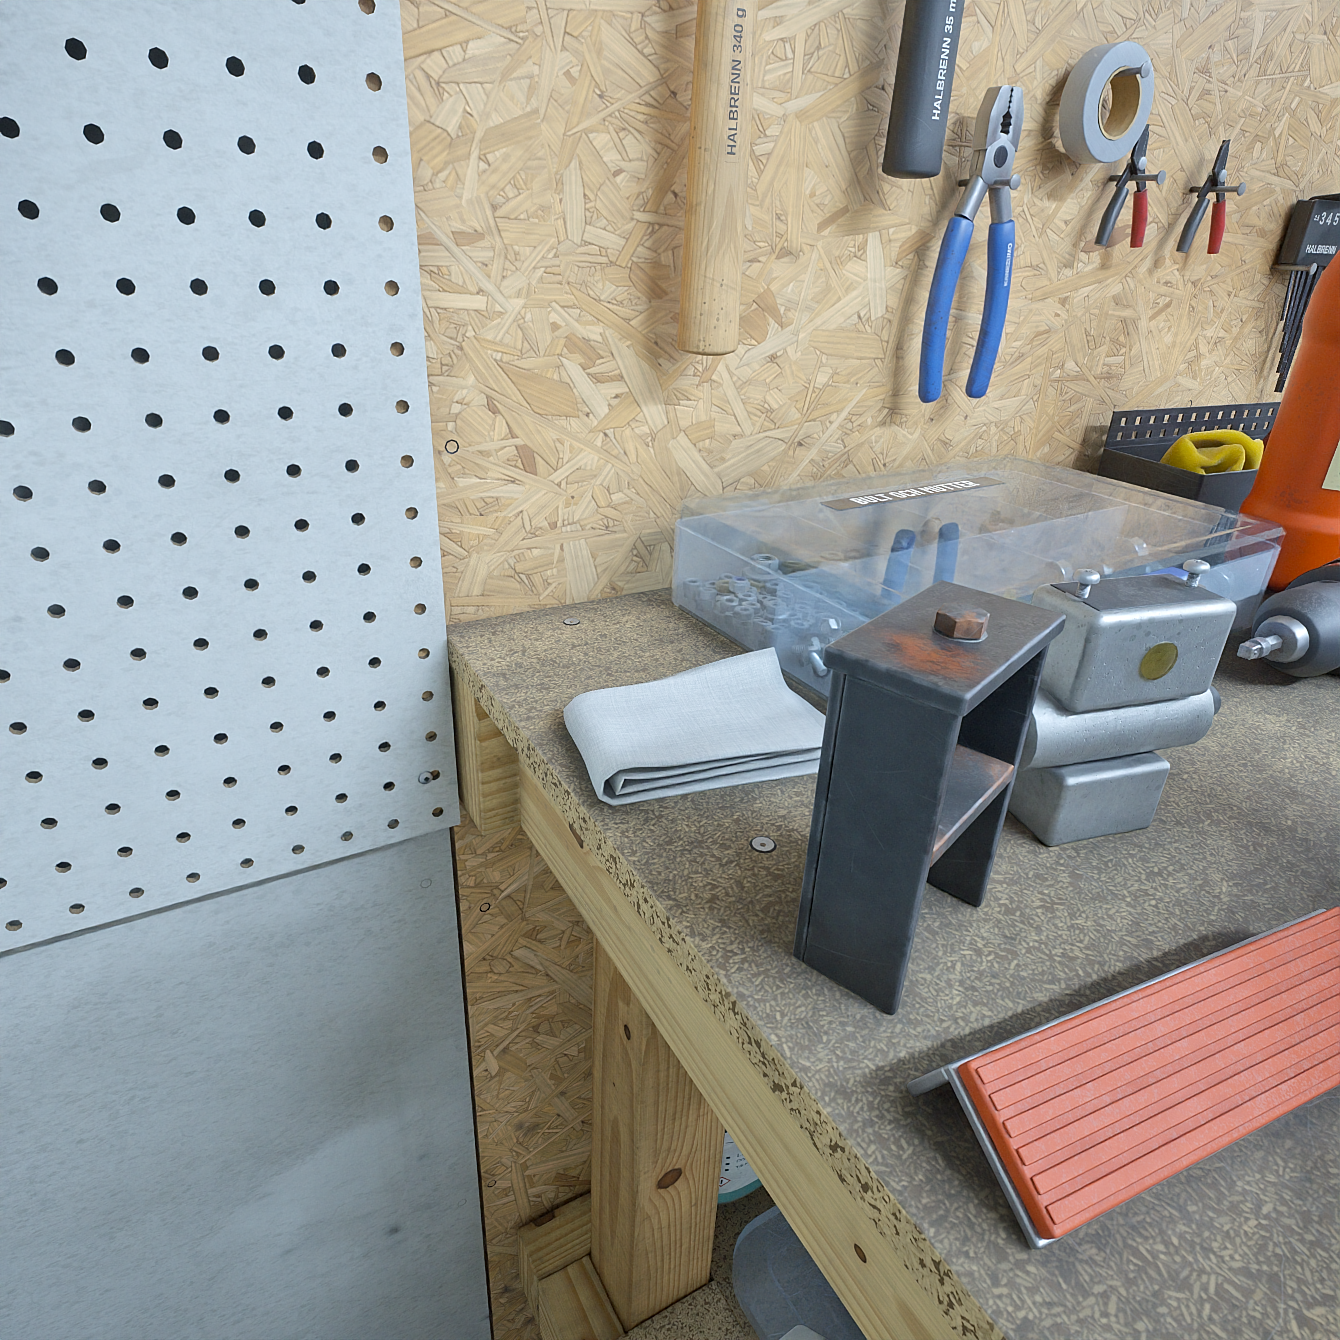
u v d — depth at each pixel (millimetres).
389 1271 676
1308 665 427
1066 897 297
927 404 588
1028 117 535
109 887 427
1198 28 572
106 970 464
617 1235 635
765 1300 668
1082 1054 211
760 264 486
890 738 219
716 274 432
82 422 363
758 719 369
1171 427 695
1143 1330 179
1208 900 298
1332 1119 225
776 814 332
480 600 485
